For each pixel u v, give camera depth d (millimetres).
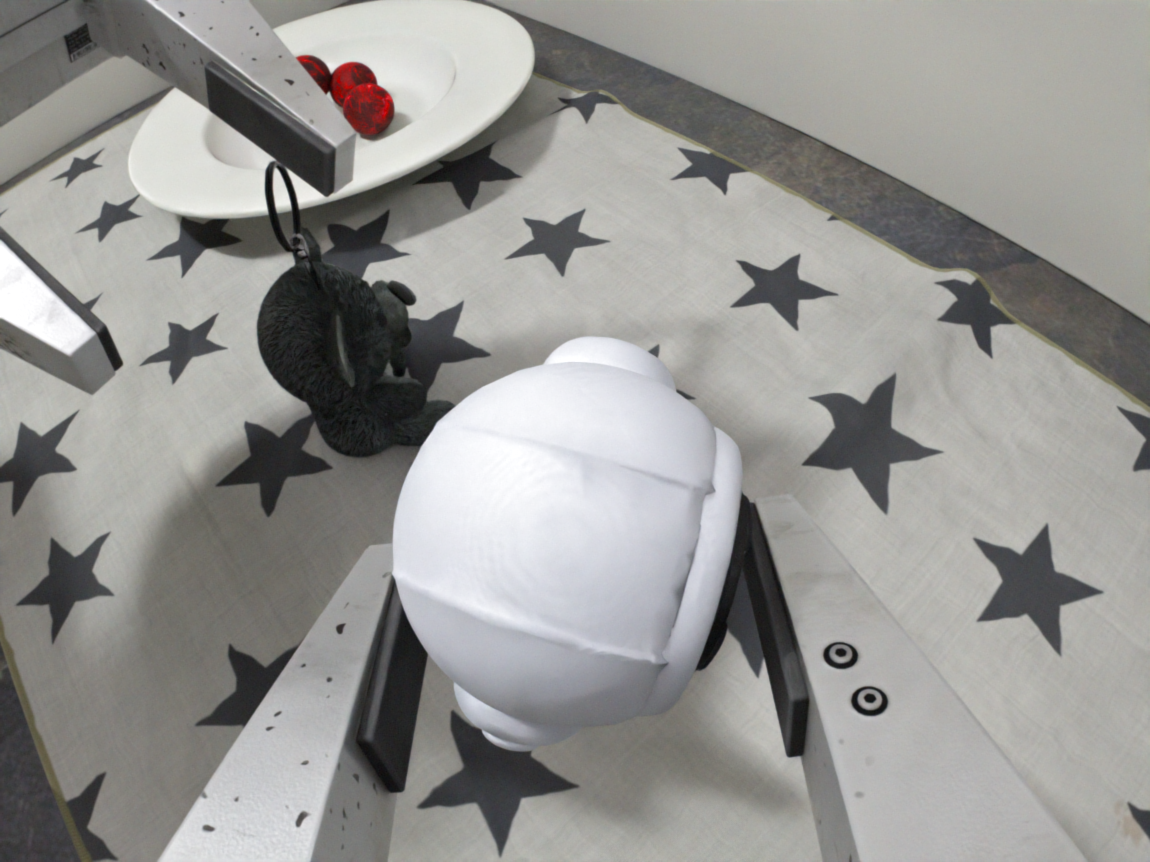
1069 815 226
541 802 253
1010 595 279
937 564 291
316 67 491
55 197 541
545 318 393
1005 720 250
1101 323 359
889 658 73
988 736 63
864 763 63
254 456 355
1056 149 344
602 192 454
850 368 342
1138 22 271
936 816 57
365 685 83
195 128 493
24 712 284
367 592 95
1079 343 353
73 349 94
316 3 682
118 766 269
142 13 122
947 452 322
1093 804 227
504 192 464
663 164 467
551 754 262
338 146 122
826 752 67
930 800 59
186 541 331
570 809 251
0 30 117
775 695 85
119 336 423
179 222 488
